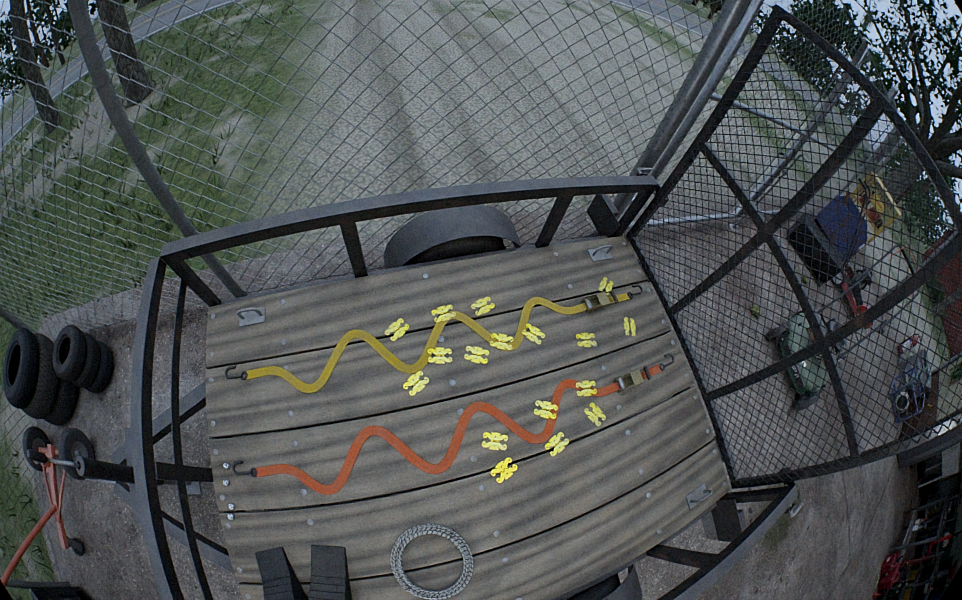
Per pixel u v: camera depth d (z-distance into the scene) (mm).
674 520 746
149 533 327
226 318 856
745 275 1850
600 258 1161
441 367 900
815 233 2000
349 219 781
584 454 830
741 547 472
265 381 796
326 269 1433
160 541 337
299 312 909
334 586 536
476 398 872
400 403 836
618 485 794
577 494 774
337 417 790
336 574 568
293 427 757
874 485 1103
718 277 851
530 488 771
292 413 770
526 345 966
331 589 527
